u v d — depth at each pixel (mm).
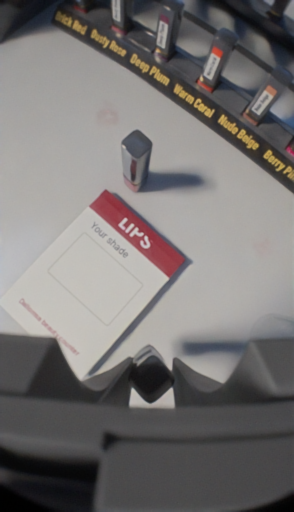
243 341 232
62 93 251
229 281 239
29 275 213
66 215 234
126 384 111
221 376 226
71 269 217
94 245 221
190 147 255
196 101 248
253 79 275
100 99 254
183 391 96
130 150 172
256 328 235
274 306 240
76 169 241
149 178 246
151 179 246
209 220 246
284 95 276
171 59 246
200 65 248
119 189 242
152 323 227
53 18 255
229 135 252
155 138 253
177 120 258
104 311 214
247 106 254
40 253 227
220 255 242
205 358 227
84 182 240
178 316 230
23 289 211
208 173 252
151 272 223
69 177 239
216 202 249
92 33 250
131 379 116
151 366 118
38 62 254
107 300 216
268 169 253
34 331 207
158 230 240
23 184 234
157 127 255
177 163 251
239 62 277
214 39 192
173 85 249
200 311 233
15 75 250
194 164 252
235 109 243
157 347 225
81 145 245
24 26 260
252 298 239
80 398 51
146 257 224
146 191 244
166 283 234
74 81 254
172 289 233
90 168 242
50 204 234
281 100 274
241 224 248
